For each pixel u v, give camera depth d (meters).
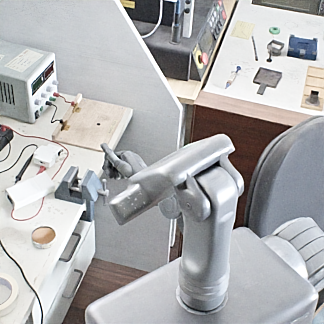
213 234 0.749
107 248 2.415
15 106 1.842
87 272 2.421
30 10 1.827
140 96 1.916
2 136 1.747
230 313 0.839
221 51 2.223
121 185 2.179
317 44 2.240
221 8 2.305
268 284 0.878
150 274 0.891
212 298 0.821
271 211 1.578
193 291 0.814
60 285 2.075
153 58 2.034
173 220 2.430
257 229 1.588
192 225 0.772
